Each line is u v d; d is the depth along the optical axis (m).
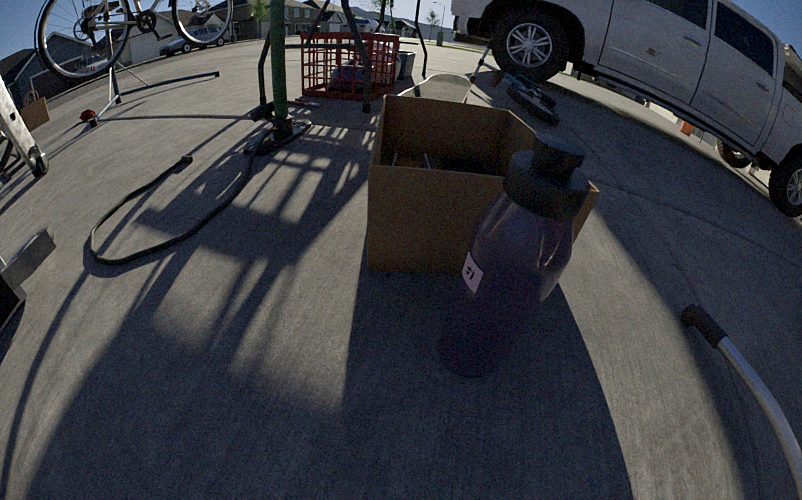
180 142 0.669
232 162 0.579
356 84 1.098
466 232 0.337
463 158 0.654
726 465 0.139
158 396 0.192
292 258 0.372
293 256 0.375
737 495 0.098
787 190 1.420
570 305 0.356
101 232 0.346
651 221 0.606
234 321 0.283
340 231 0.428
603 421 0.226
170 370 0.218
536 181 0.145
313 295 0.329
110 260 0.295
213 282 0.319
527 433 0.222
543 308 0.349
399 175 0.286
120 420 0.156
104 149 0.639
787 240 0.837
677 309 0.357
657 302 0.369
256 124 0.793
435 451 0.208
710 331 0.269
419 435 0.219
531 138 0.481
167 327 0.254
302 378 0.248
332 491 0.170
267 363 0.253
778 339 0.280
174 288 0.298
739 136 1.689
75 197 0.414
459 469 0.195
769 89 1.156
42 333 0.172
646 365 0.278
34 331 0.166
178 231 0.382
